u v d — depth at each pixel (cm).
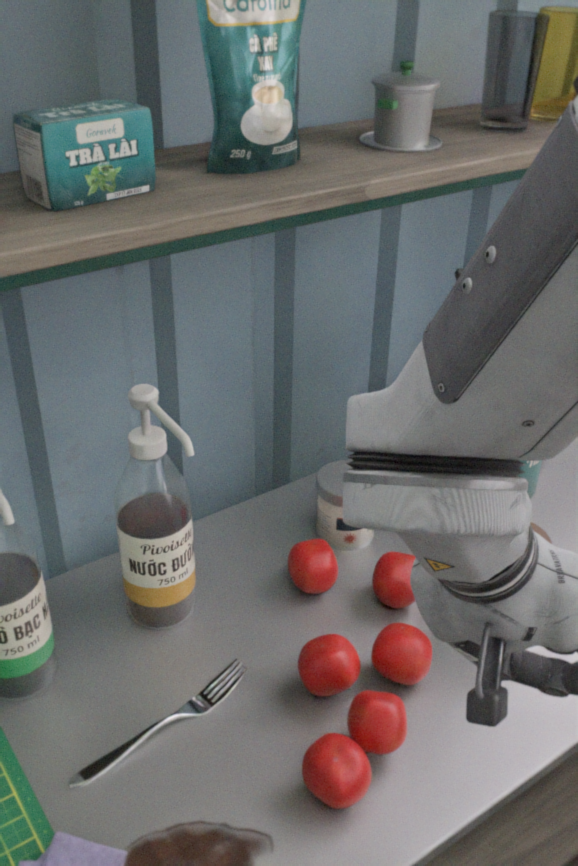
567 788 116.5
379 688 88.0
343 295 122.8
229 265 108.6
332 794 73.1
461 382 31.3
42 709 84.8
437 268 132.0
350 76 106.3
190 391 114.3
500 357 29.5
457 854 108.1
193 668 89.8
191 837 73.5
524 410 30.3
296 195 78.7
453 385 31.7
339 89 106.2
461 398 31.9
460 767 80.1
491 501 36.7
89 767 78.5
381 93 92.2
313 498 115.5
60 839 70.7
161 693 86.8
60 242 67.2
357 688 87.9
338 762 73.8
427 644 86.6
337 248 118.0
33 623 81.5
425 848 73.1
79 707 85.1
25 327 96.1
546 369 28.6
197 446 119.5
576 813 113.3
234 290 110.9
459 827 74.9
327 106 106.3
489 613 47.1
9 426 103.0
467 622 48.6
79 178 73.2
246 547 106.6
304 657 85.0
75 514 112.3
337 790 72.9
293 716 84.7
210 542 107.2
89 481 111.2
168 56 91.3
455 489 36.3
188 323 109.0
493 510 36.7
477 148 95.0
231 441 123.0
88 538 115.5
